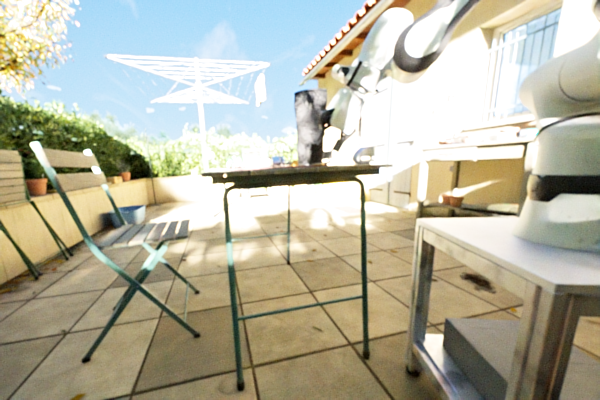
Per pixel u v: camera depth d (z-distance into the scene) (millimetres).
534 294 360
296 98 832
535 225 485
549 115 469
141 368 865
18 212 1771
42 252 1973
